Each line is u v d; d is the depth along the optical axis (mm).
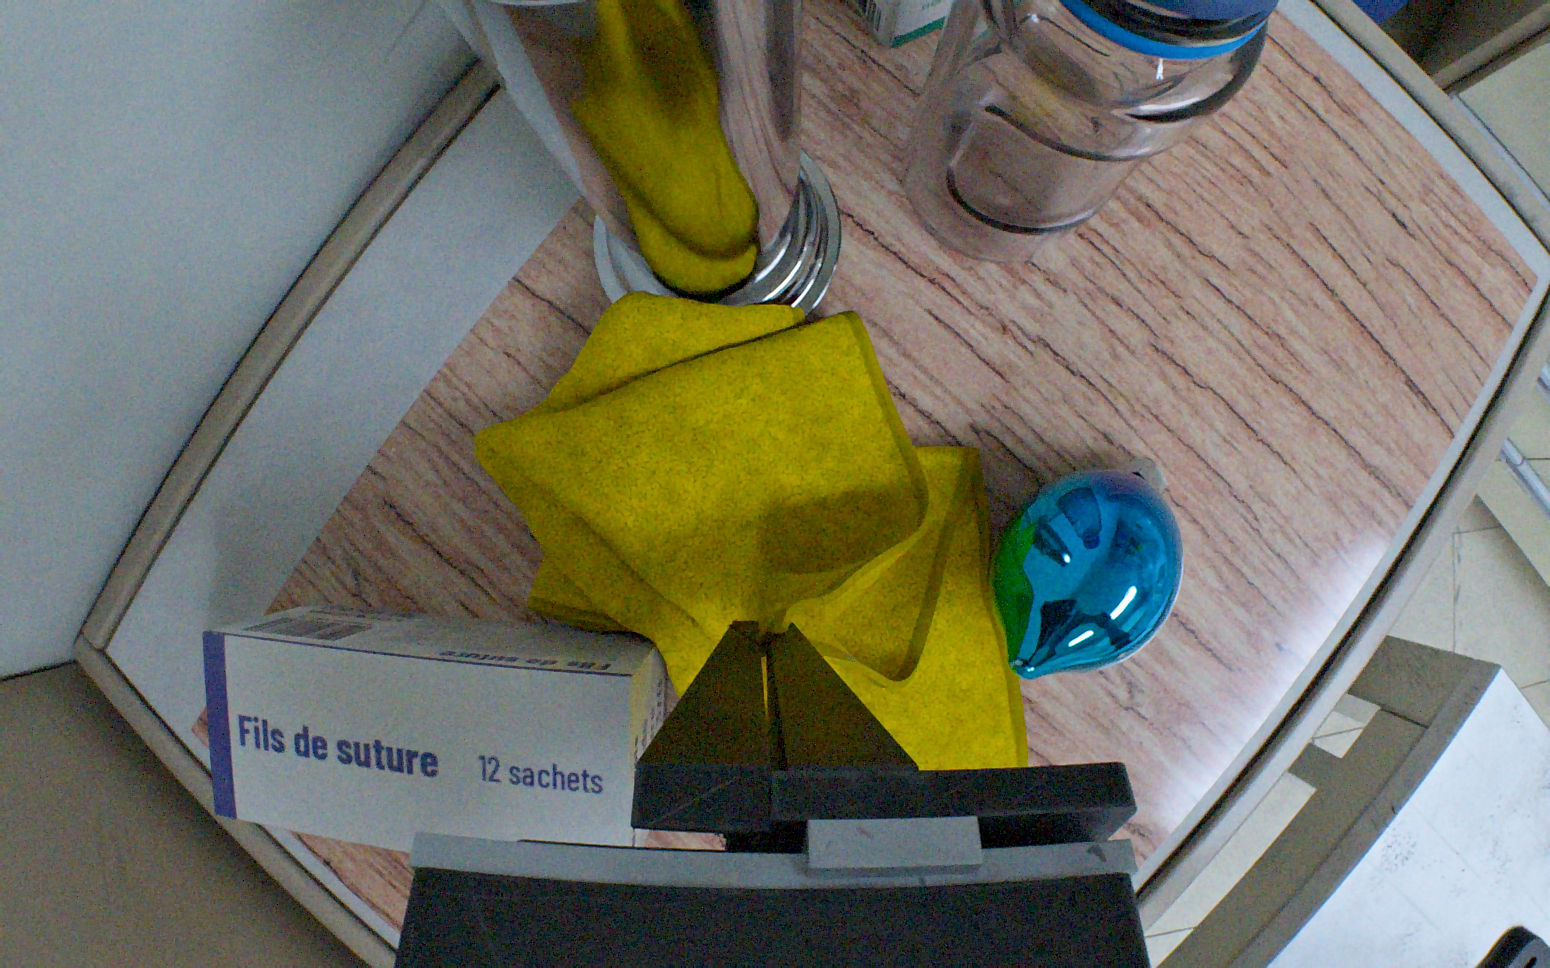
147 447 257
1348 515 250
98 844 227
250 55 185
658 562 234
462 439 267
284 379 272
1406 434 249
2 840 196
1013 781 100
